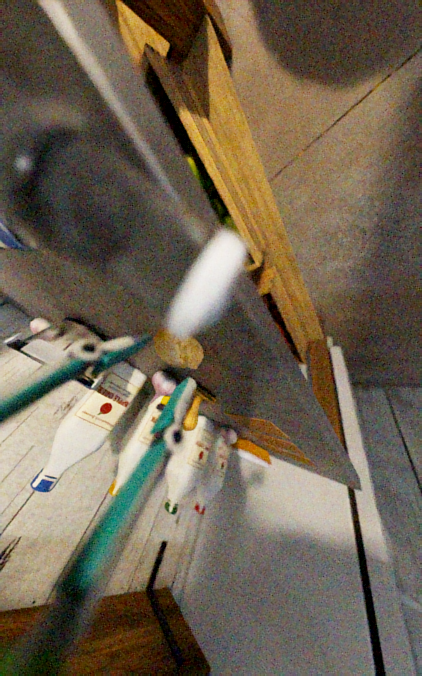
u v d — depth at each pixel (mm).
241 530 596
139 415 453
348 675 343
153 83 303
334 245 627
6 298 374
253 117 478
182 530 629
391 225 530
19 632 307
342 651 362
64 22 52
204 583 562
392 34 333
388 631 348
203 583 564
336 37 355
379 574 394
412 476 780
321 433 230
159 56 279
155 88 314
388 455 866
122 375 357
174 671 362
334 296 771
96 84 58
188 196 84
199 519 690
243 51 409
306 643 391
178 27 286
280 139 488
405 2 310
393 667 325
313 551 473
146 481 76
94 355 98
